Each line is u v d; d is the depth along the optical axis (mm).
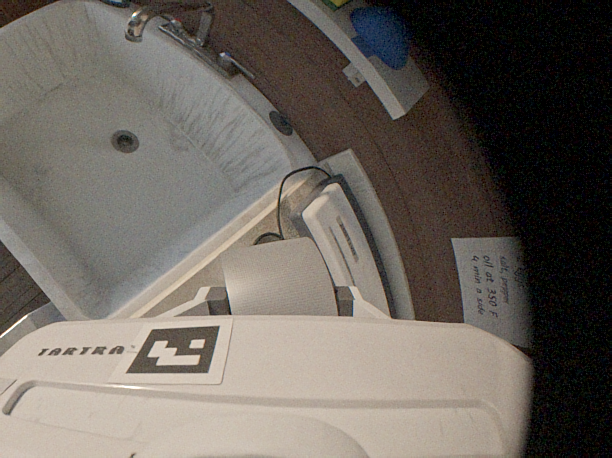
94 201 717
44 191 737
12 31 355
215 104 376
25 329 461
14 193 694
